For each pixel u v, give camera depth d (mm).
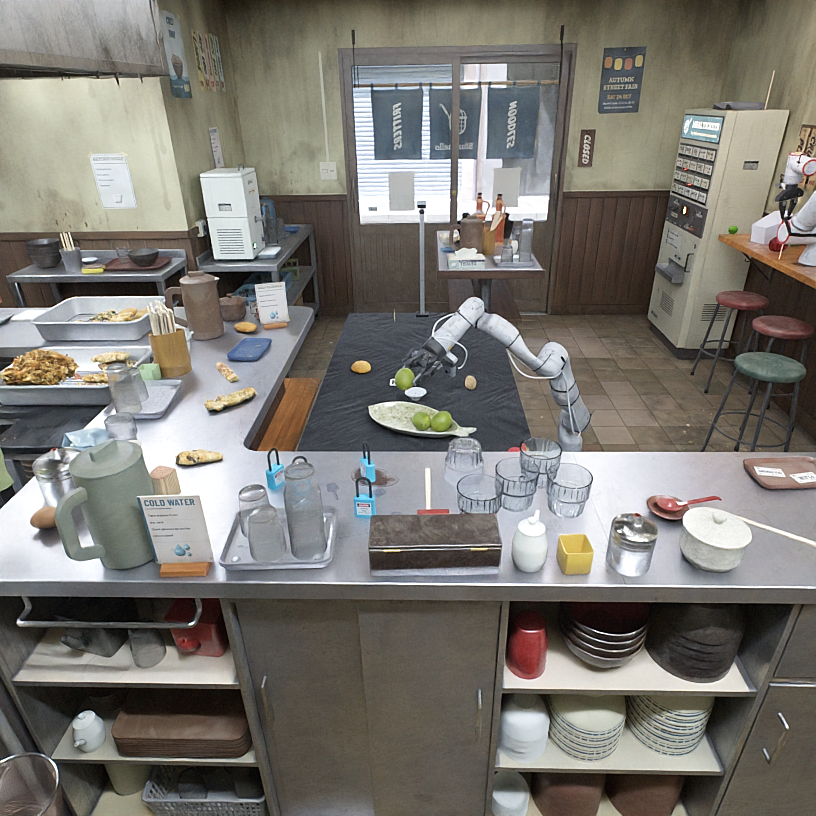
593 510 1187
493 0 4040
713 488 1246
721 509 1183
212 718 1350
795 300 3406
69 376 1812
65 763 1391
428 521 1057
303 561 1037
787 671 1123
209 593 1041
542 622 1160
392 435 1854
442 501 1221
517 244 3240
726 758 1280
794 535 1104
